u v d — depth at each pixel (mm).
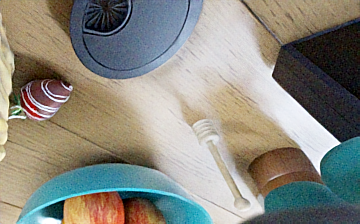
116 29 233
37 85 271
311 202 93
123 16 232
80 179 315
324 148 384
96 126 340
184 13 227
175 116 333
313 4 251
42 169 400
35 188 435
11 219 505
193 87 304
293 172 358
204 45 271
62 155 379
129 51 247
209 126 329
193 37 265
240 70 292
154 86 301
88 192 293
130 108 322
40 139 355
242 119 341
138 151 377
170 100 316
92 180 307
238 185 441
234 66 289
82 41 240
